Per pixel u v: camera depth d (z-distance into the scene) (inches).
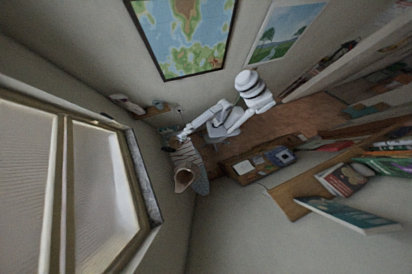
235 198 31.08
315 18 22.50
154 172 23.81
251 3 16.37
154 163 26.37
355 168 19.53
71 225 9.23
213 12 15.34
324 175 19.04
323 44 33.05
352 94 103.97
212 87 33.42
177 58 19.89
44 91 11.49
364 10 25.94
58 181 10.04
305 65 41.88
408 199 13.80
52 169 10.25
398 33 44.76
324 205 15.08
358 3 23.40
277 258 12.83
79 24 12.32
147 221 16.55
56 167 10.47
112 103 23.86
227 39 19.91
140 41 15.87
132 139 23.71
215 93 37.45
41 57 13.54
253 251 14.65
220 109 23.98
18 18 10.60
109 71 18.24
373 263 9.71
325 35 29.43
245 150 74.24
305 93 88.85
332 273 10.04
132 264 10.67
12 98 10.36
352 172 19.03
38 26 11.45
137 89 23.87
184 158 38.85
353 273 9.57
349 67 64.83
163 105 31.25
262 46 24.48
